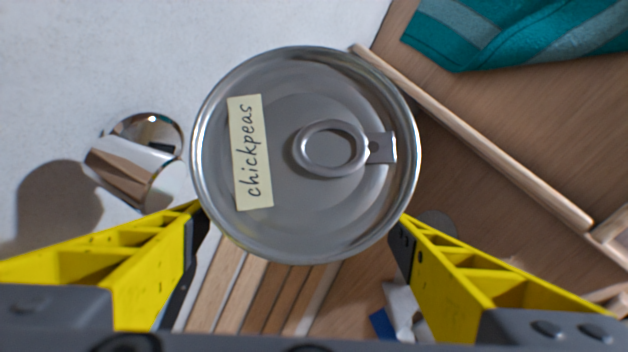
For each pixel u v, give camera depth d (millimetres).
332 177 113
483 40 382
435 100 407
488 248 543
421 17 435
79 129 295
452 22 408
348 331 684
